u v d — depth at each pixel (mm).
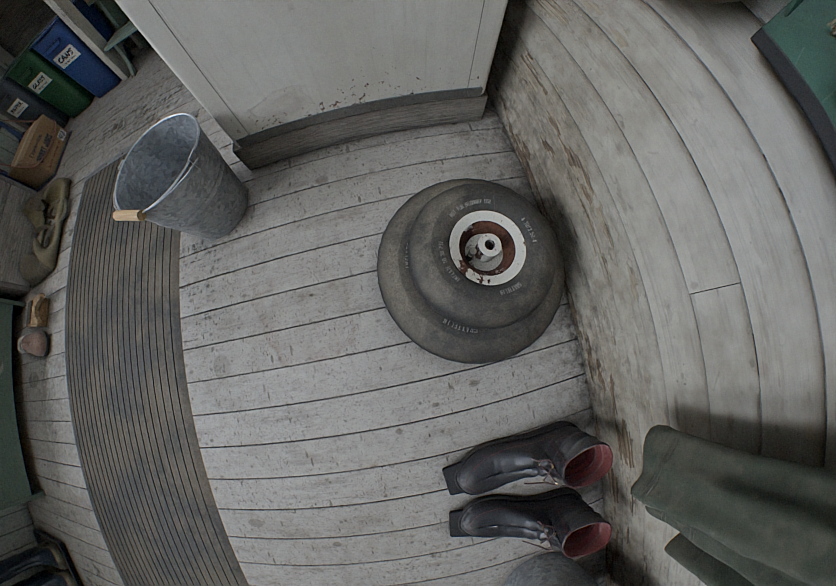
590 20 259
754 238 160
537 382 531
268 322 552
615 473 441
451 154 622
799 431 112
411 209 497
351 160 620
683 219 245
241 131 473
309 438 510
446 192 431
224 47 288
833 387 83
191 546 442
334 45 355
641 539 339
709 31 122
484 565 456
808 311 113
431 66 441
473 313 393
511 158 622
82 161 666
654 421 336
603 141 341
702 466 167
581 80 335
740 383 191
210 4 214
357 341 546
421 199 501
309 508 483
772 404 146
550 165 503
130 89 732
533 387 529
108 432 488
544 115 460
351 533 472
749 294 174
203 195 440
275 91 410
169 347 535
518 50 455
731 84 130
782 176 116
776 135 109
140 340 537
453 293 392
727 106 147
